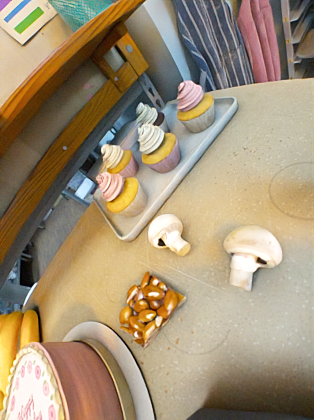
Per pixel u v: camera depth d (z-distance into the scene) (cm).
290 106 18.5
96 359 14.5
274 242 10.5
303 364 8.0
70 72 24.5
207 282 15.0
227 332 12.0
